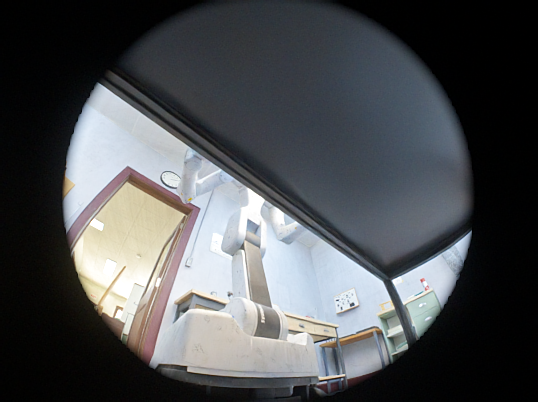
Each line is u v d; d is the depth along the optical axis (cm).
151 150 255.8
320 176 62.3
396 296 96.3
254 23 35.8
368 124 51.2
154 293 164.6
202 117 48.8
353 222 77.6
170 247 207.4
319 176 62.3
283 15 34.8
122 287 592.2
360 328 249.6
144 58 38.3
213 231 249.8
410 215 76.5
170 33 35.5
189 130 46.1
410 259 101.2
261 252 93.0
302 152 56.5
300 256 370.9
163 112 42.8
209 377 33.1
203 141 48.2
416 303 189.5
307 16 34.9
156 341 127.0
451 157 58.0
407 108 47.9
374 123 51.0
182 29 35.3
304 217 67.6
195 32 36.1
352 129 52.2
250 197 113.2
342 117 49.9
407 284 234.5
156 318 139.3
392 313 213.0
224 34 36.9
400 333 197.4
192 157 79.7
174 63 40.0
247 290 64.2
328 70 42.4
